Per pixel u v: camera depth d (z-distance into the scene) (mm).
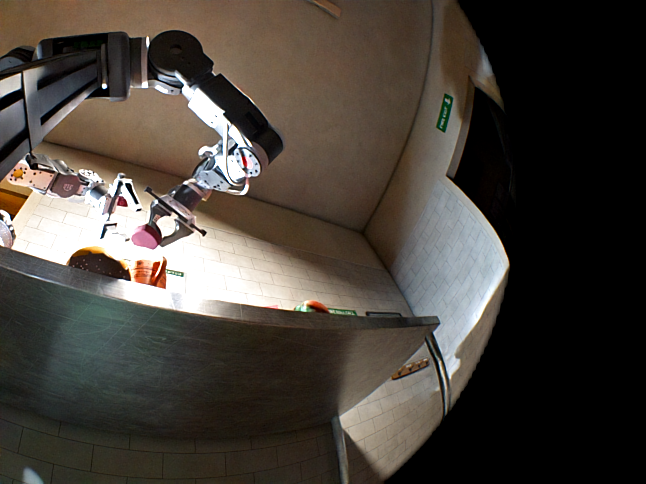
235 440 733
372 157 2172
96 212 1640
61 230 1432
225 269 1529
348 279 1752
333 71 1868
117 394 555
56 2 1722
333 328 447
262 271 1595
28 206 1511
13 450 537
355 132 2083
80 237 1432
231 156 545
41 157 727
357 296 1604
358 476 471
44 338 462
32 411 669
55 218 1494
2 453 512
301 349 472
